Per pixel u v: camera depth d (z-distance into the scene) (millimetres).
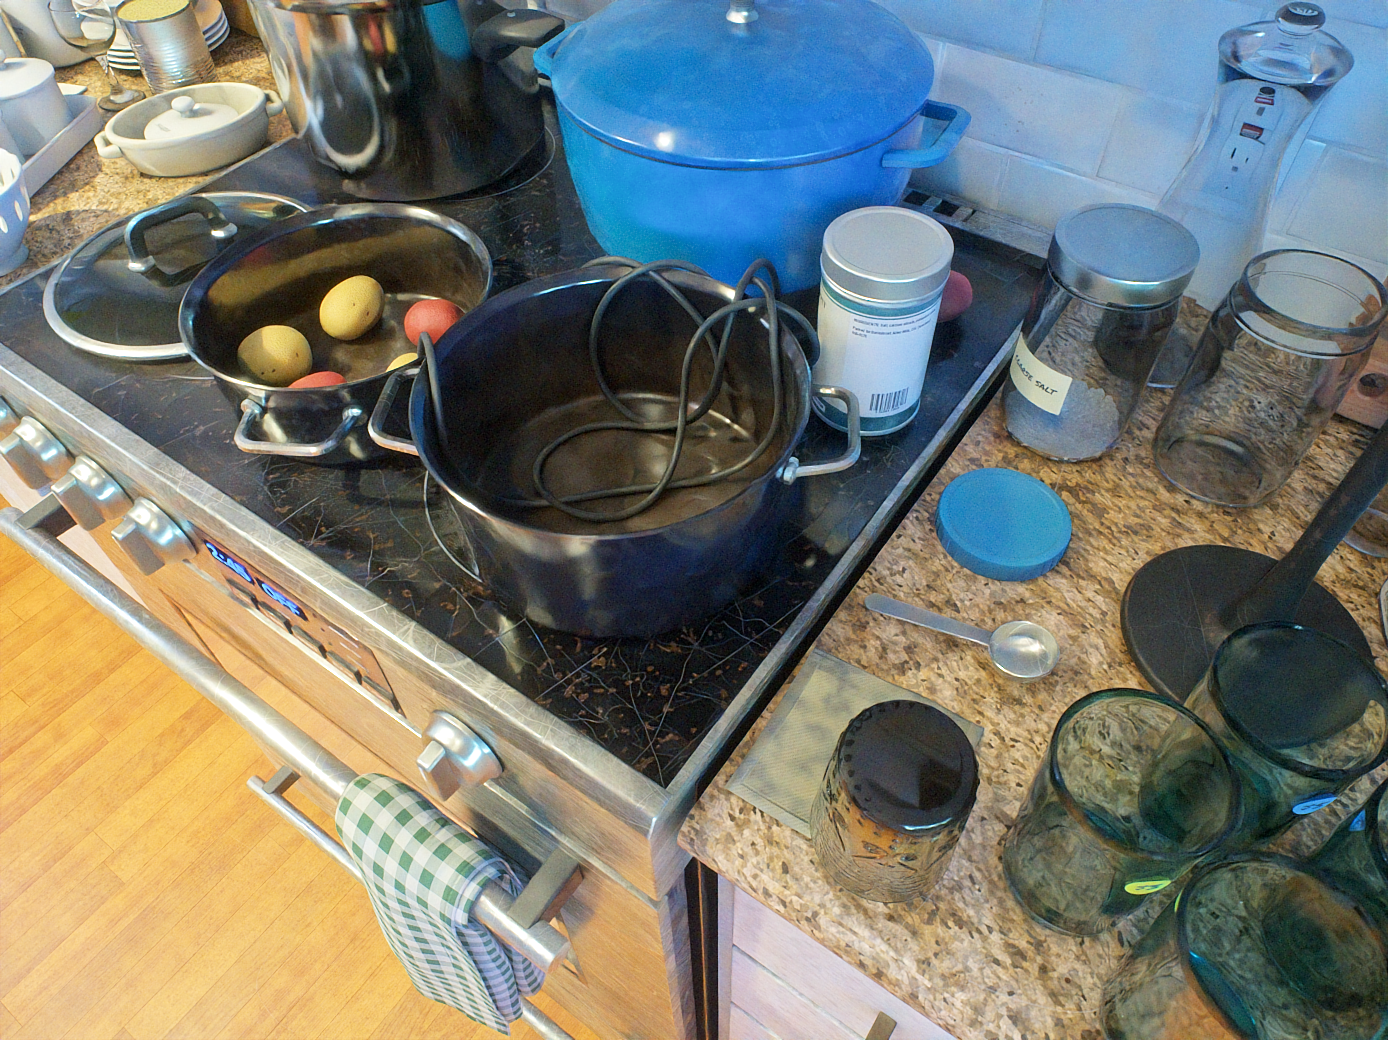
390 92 822
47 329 800
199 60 1040
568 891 658
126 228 783
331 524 657
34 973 1355
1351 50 658
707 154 619
